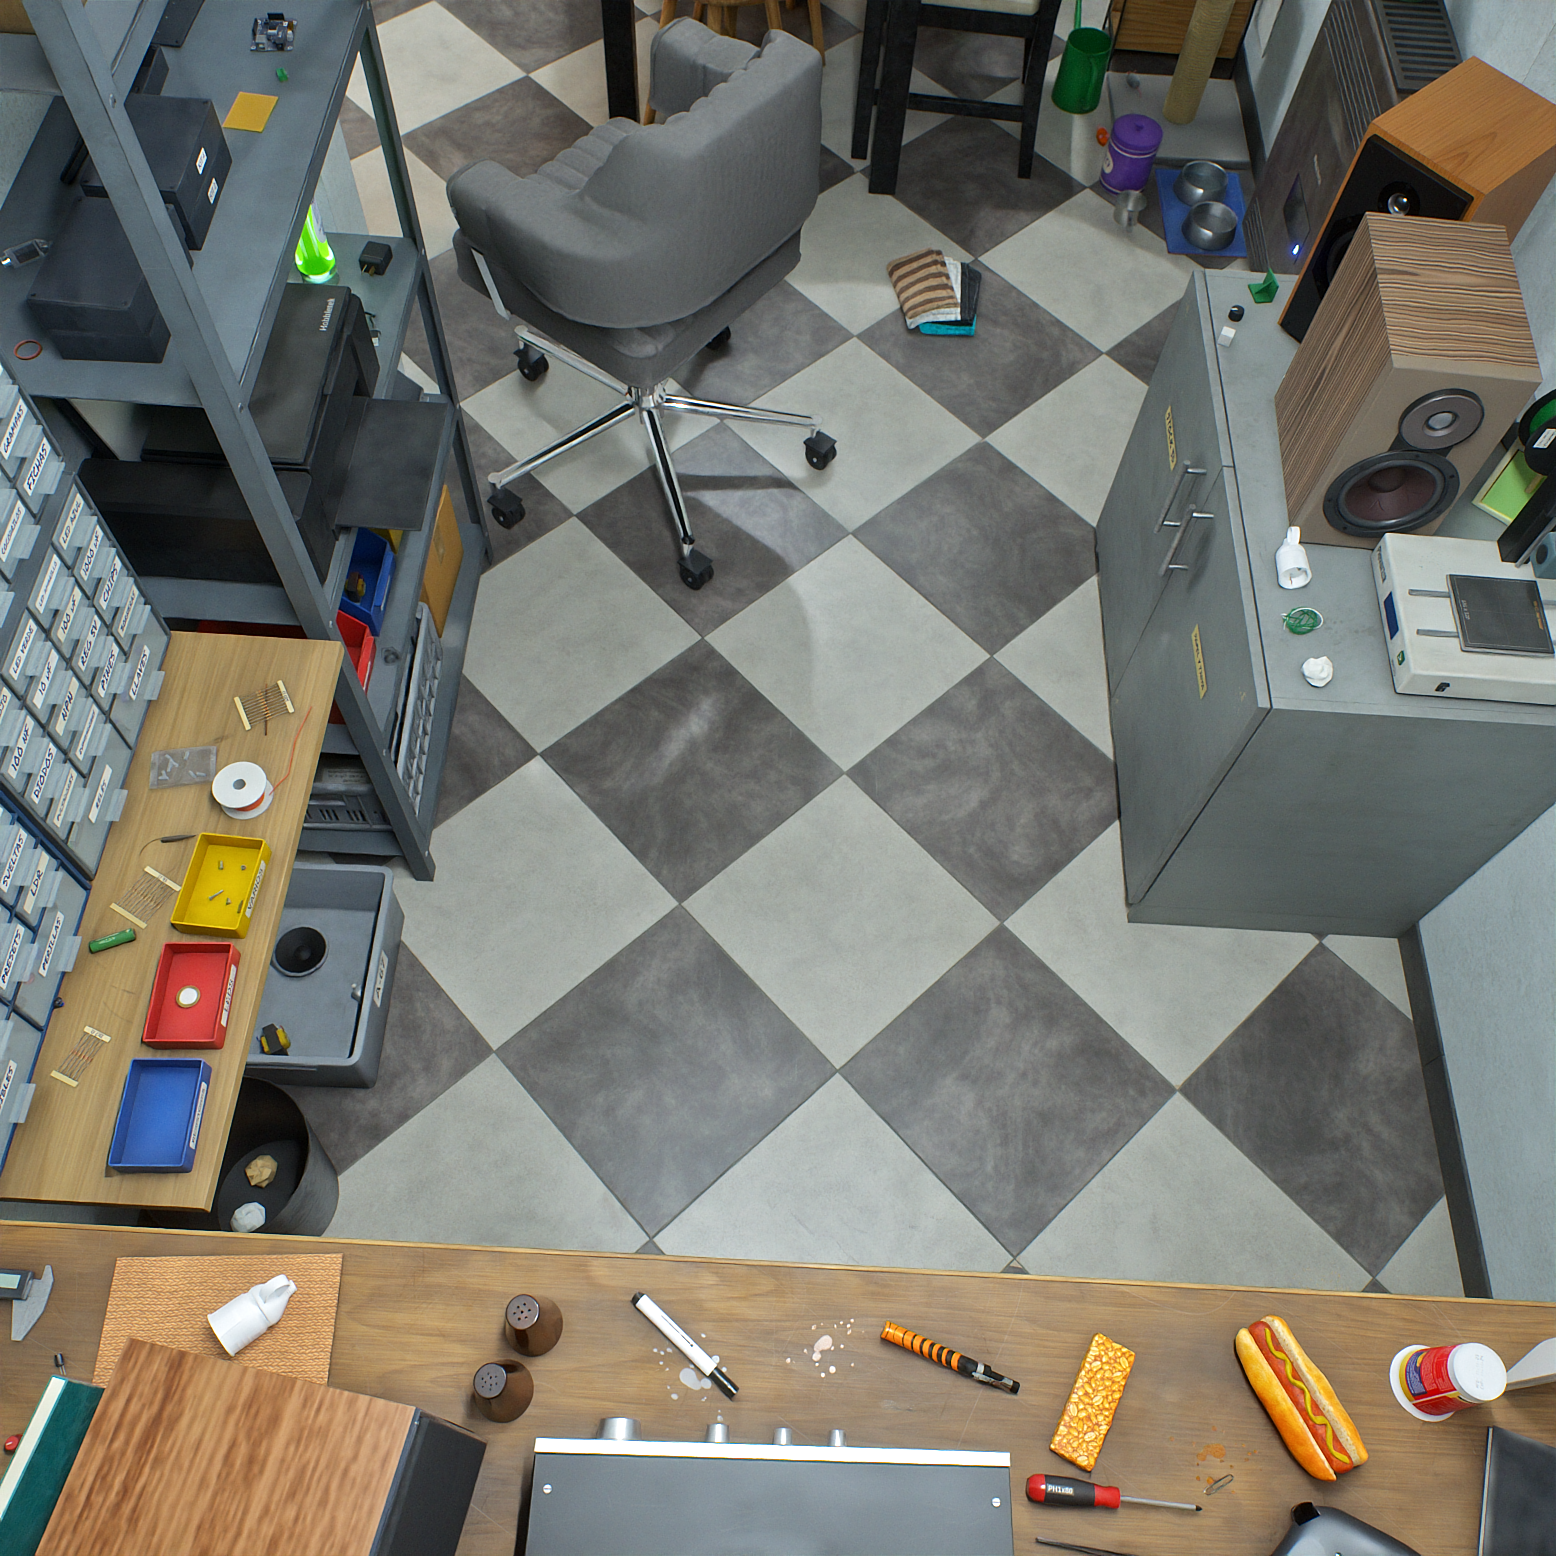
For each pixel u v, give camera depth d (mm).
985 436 3121
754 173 2210
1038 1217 2279
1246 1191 2317
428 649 2500
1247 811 2151
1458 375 1728
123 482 1727
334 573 1860
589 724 2700
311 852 2537
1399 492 1951
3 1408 1262
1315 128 2781
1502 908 2220
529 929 2485
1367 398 1797
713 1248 2231
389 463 1914
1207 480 2171
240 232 1596
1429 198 1919
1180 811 2208
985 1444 1287
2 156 1602
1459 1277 2265
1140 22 3682
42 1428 1042
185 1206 1452
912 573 2920
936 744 2716
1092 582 2932
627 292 2247
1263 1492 1278
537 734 2683
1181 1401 1313
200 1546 918
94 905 1611
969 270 3340
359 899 2440
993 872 2585
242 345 1510
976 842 2614
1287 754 1994
